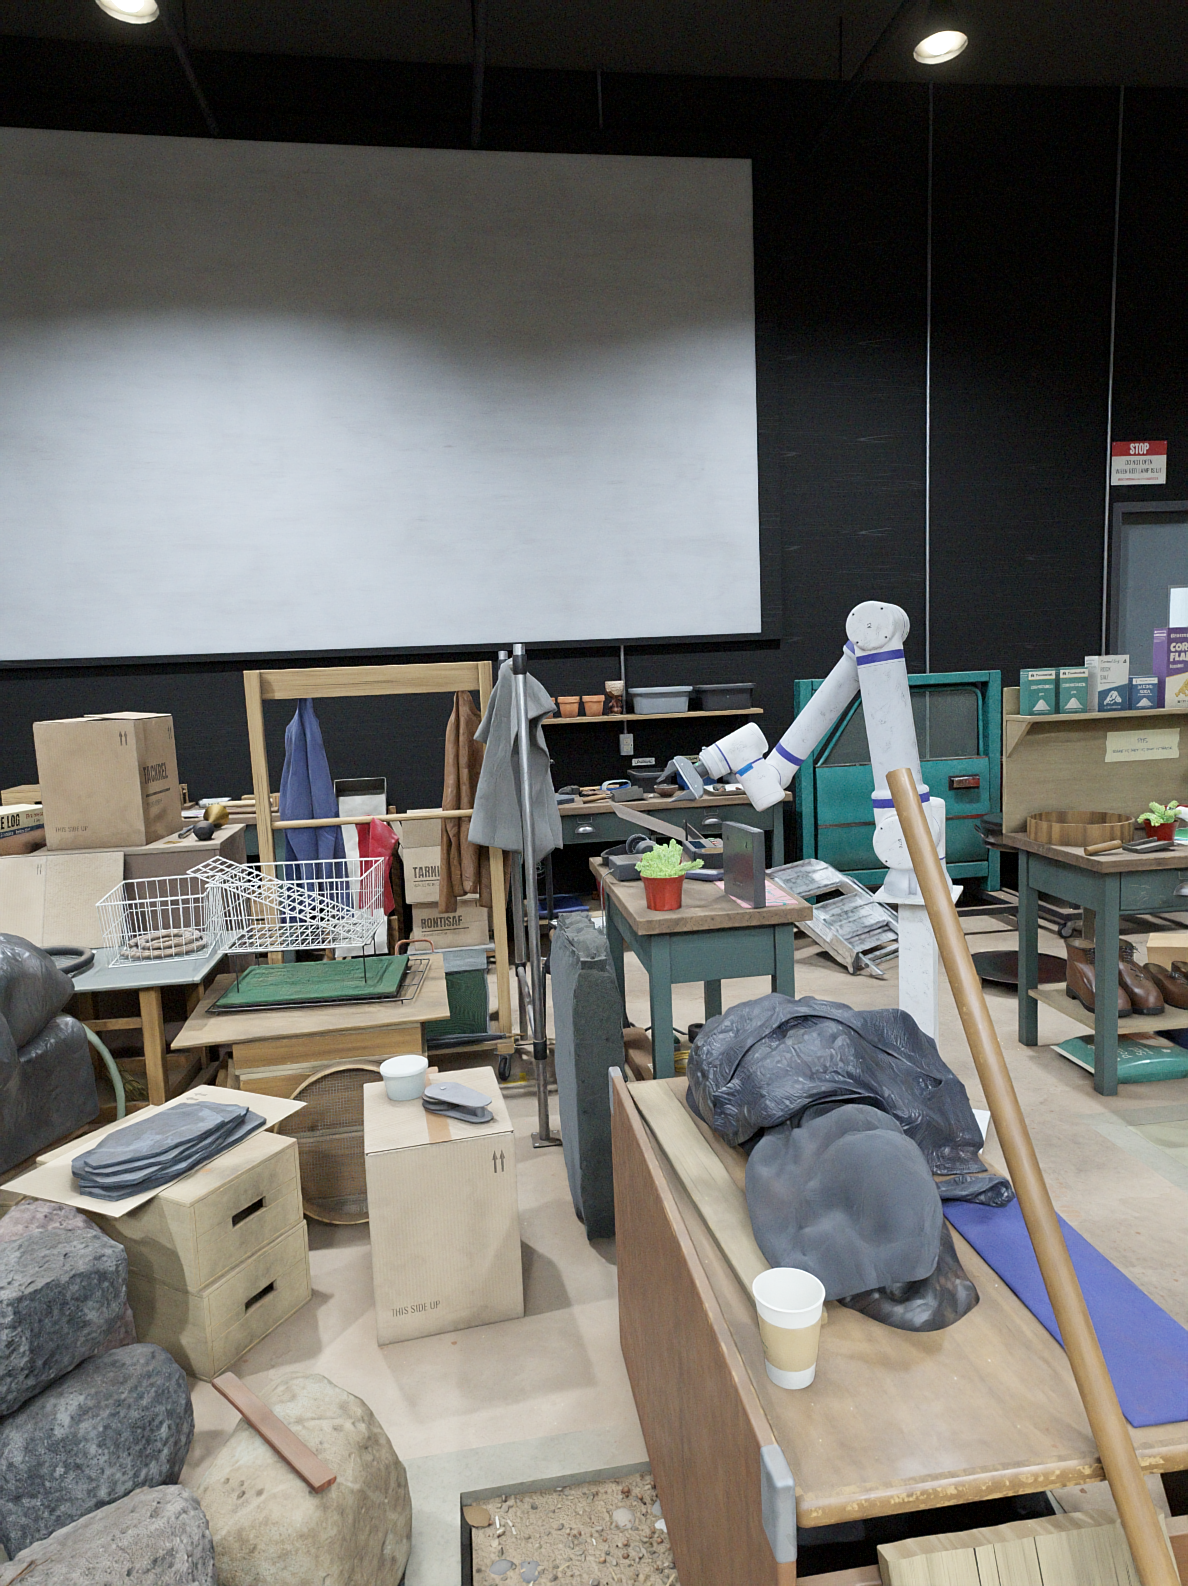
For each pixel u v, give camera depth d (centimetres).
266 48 498.4
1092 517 595.6
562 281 532.1
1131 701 368.5
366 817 358.0
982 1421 118.4
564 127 522.9
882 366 566.3
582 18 484.6
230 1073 294.5
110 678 523.4
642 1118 197.6
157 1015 292.8
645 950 271.5
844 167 550.7
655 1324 174.9
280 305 512.8
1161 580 616.6
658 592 558.6
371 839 356.9
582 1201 259.5
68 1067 262.5
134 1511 134.5
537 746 329.9
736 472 557.6
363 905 365.7
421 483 532.8
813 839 544.7
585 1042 253.6
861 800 544.0
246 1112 250.8
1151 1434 116.1
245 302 510.2
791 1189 150.5
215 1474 155.3
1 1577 124.4
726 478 557.1
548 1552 176.0
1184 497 602.9
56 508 507.8
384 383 524.4
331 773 545.7
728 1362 124.7
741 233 543.4
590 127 524.8
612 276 535.7
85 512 510.0
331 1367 221.1
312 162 507.8
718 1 477.3
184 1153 225.9
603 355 539.6
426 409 529.0
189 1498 137.3
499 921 368.2
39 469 504.7
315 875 359.7
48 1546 131.1
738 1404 119.9
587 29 492.7
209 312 508.3
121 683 524.4
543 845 337.5
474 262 524.5
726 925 255.8
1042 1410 119.9
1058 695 364.2
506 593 546.0
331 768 545.4
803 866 534.5
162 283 503.7
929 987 305.2
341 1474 156.2
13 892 328.4
